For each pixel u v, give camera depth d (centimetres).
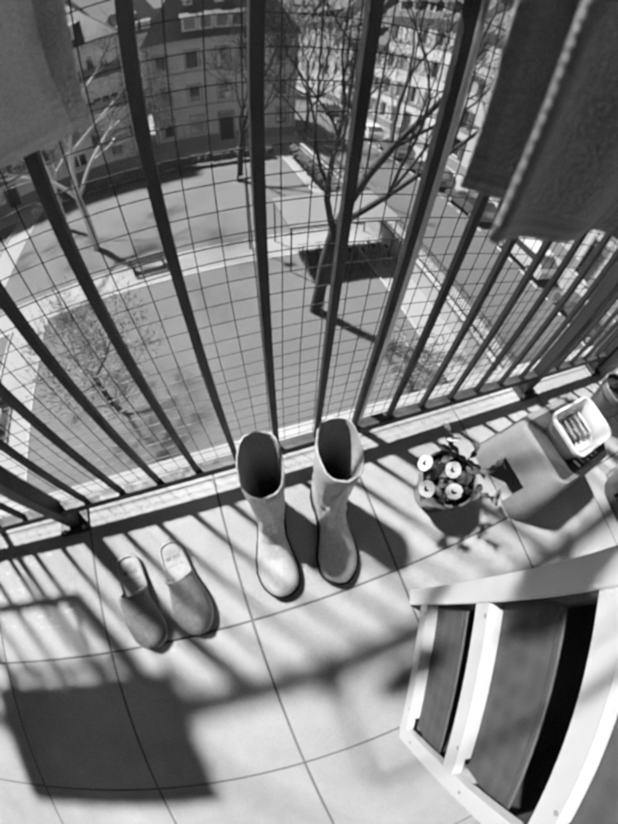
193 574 78.9
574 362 112.9
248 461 68.6
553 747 37.8
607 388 104.3
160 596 77.6
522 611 40.0
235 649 73.3
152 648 68.1
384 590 82.9
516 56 6.0
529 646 36.0
